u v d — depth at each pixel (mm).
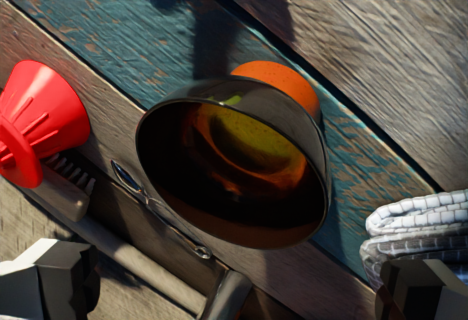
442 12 212
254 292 529
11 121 369
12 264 80
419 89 250
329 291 455
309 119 229
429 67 237
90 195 536
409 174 299
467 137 257
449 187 290
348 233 373
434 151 276
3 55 409
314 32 256
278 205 302
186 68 320
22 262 82
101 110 401
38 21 351
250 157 302
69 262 85
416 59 238
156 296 605
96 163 474
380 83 260
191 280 584
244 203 315
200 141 307
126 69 347
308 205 278
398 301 85
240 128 287
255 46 281
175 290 574
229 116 283
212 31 287
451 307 77
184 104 278
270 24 265
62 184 469
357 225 360
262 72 274
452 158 273
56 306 84
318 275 441
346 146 307
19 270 78
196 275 565
